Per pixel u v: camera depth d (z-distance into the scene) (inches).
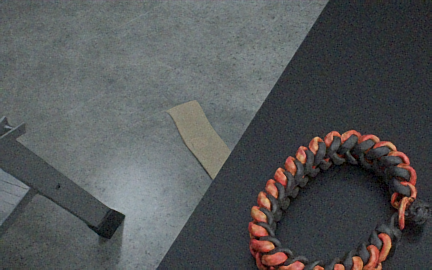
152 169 57.13
